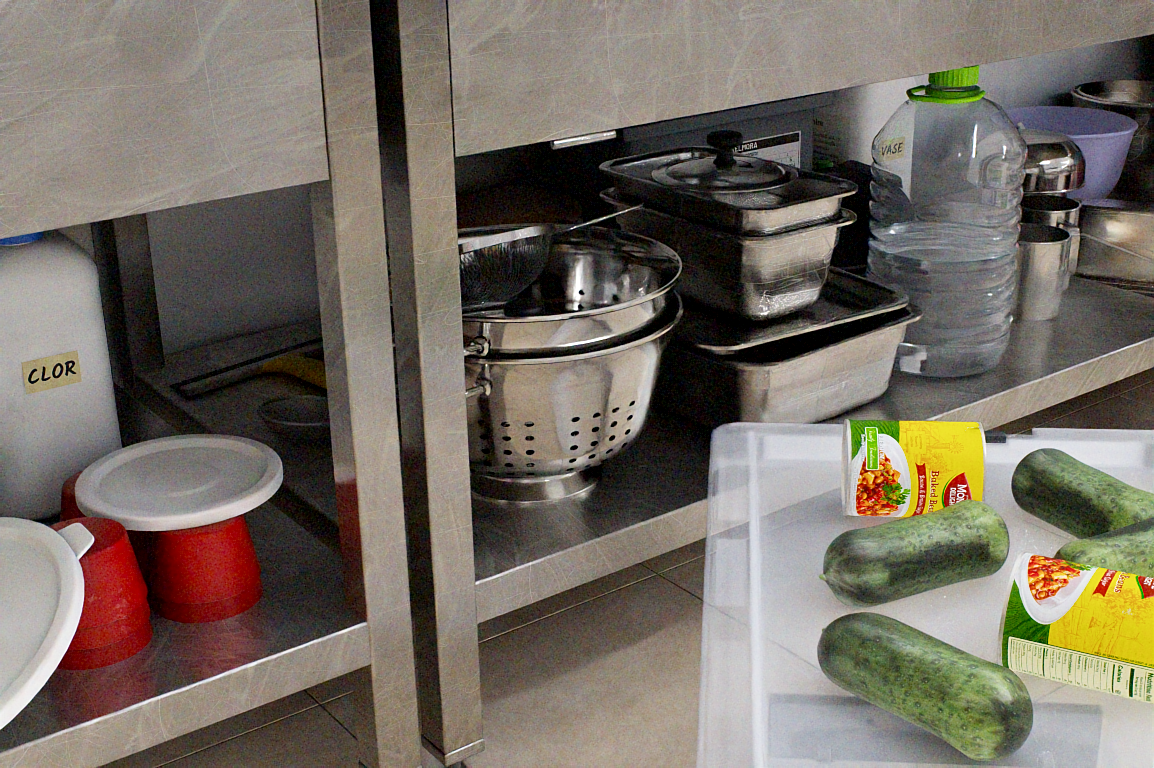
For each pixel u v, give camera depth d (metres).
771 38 1.291
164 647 1.180
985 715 0.855
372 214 1.104
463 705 1.294
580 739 1.412
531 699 1.476
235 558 1.217
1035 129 2.332
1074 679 0.933
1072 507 1.116
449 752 1.300
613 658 1.542
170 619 1.218
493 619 1.619
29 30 0.928
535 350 1.276
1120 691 0.922
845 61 1.351
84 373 1.370
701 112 1.268
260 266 1.883
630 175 1.594
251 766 1.382
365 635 1.213
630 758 1.383
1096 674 0.920
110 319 1.786
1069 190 2.237
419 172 1.118
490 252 1.492
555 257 1.525
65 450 1.380
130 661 1.162
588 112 1.198
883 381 1.593
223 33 1.002
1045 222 1.903
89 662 1.151
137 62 0.973
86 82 0.958
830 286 1.644
